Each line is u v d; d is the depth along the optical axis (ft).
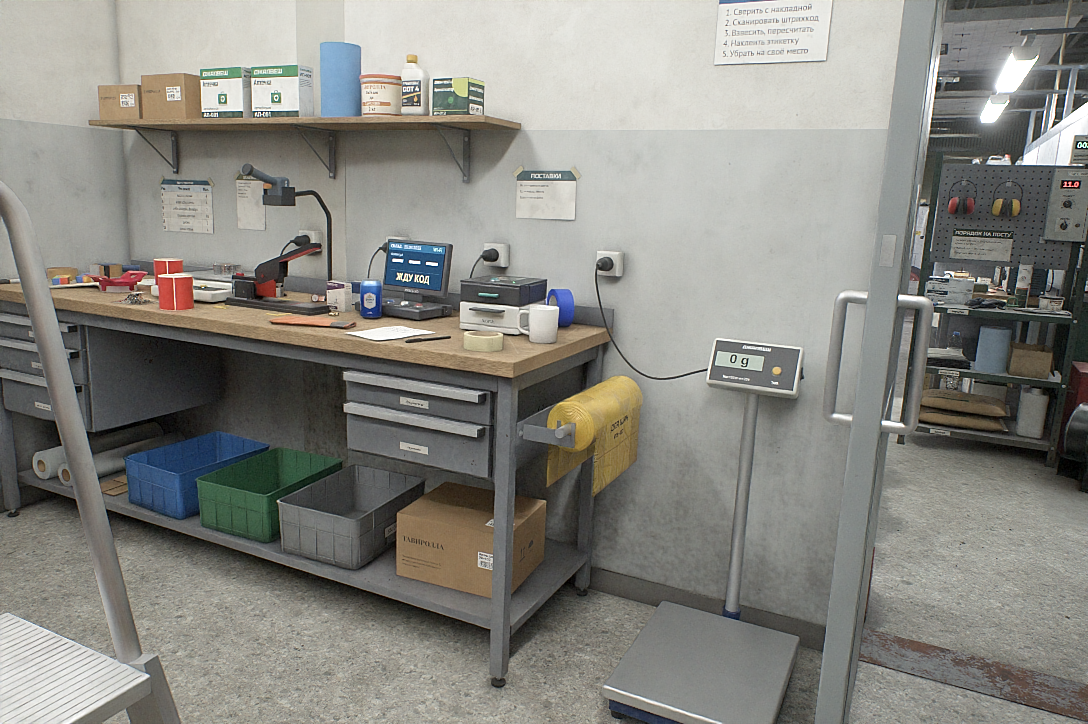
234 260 10.337
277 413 10.431
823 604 7.568
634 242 7.838
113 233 10.964
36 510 10.152
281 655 7.207
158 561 8.910
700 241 7.541
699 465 7.906
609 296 8.050
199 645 7.312
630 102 7.630
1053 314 13.414
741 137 7.218
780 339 7.351
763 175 7.185
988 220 14.471
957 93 38.384
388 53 8.770
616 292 8.009
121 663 2.736
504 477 6.466
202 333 7.817
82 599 8.034
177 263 9.740
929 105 4.933
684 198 7.544
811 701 6.847
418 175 8.849
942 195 14.739
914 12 3.896
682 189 7.538
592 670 7.171
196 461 9.969
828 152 6.909
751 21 7.009
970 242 14.651
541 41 7.939
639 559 8.376
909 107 3.972
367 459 9.857
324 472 9.000
